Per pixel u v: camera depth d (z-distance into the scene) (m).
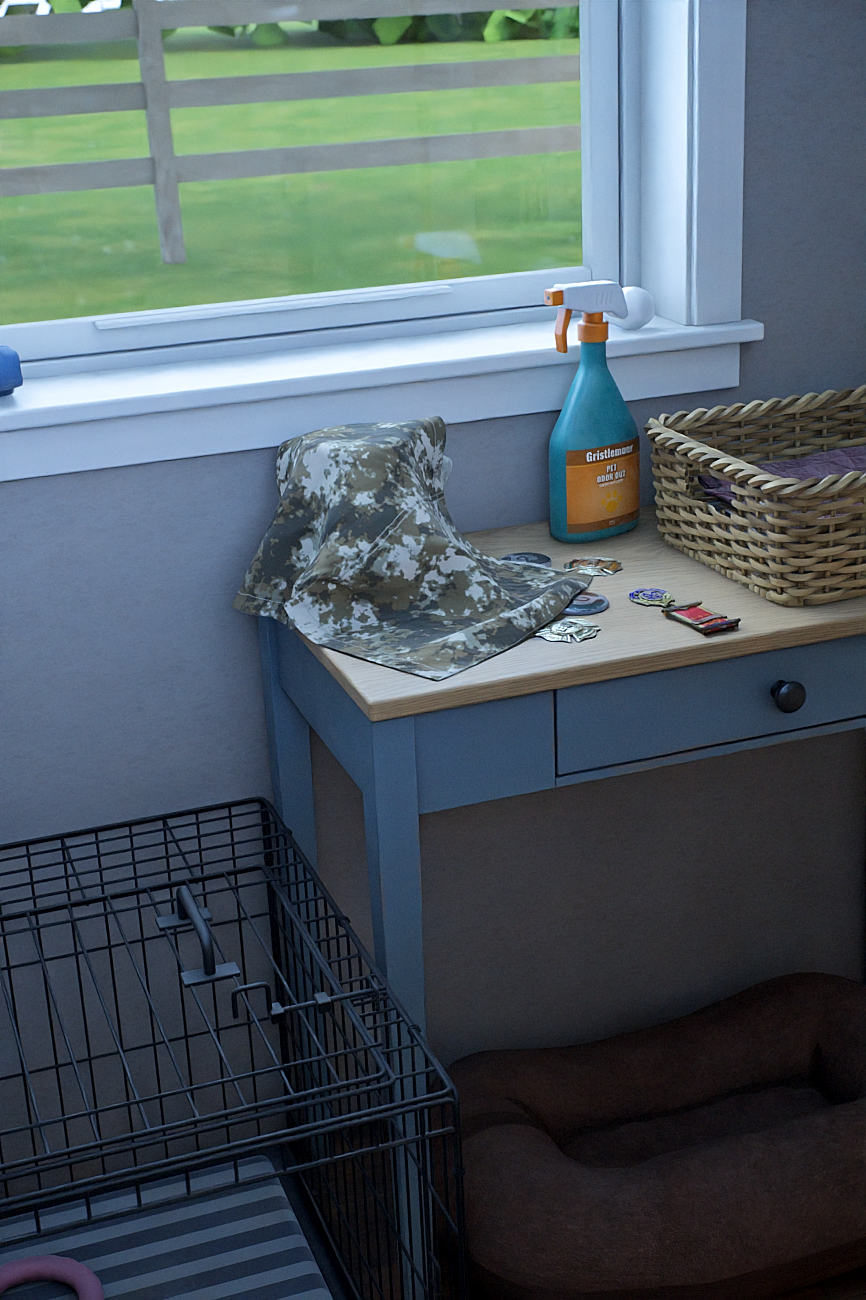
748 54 1.956
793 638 1.691
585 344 1.904
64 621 1.900
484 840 2.165
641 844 2.245
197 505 1.909
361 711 1.608
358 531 1.726
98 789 1.974
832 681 1.747
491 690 1.599
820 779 2.307
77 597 1.897
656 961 2.312
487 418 1.977
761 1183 1.864
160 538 1.907
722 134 1.962
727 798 2.267
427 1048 1.527
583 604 1.754
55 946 2.018
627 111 2.052
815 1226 1.861
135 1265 1.937
